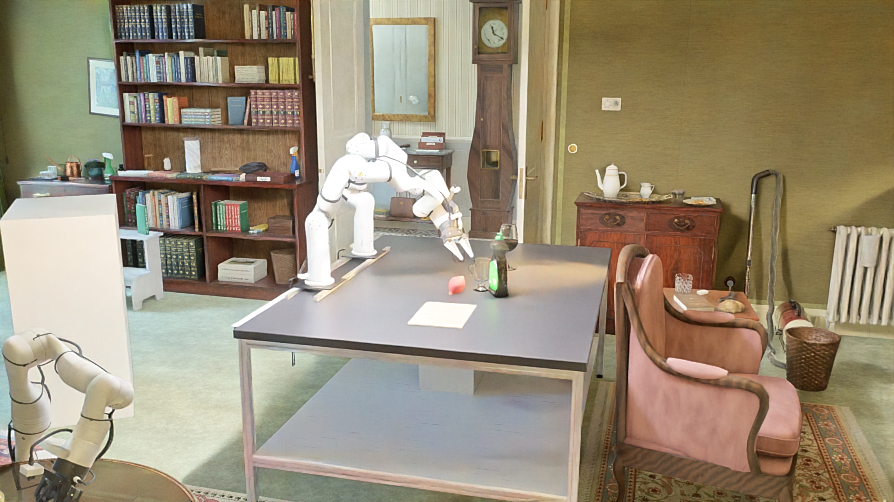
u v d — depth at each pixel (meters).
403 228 8.439
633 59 5.143
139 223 5.714
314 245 3.410
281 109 5.614
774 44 4.908
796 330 4.422
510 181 7.761
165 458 3.513
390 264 3.920
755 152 5.081
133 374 4.454
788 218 5.122
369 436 3.229
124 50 5.924
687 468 2.908
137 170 6.168
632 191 5.340
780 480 2.774
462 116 8.012
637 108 5.207
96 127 6.313
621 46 5.144
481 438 3.218
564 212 5.493
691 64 5.059
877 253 4.830
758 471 2.794
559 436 3.239
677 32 5.037
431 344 2.807
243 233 5.798
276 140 5.900
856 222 5.022
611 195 5.144
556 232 5.538
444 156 7.800
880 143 4.882
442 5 7.807
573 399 2.696
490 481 2.887
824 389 4.295
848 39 4.797
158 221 5.973
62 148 6.442
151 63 5.814
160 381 4.359
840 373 4.533
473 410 3.477
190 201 6.039
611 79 5.208
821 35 4.830
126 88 5.975
